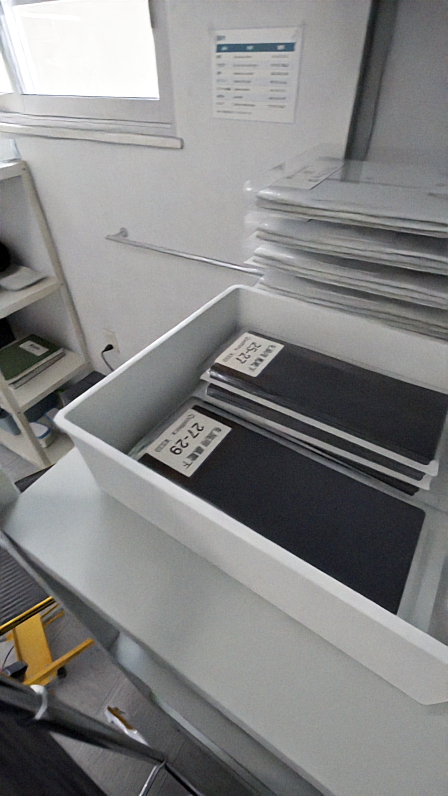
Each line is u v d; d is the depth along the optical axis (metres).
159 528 0.307
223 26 0.790
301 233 0.401
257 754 0.519
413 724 0.214
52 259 1.552
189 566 0.283
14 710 0.350
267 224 0.419
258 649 0.243
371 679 0.230
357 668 0.234
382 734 0.211
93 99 1.077
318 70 0.750
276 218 0.434
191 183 1.047
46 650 1.352
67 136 1.163
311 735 0.212
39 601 0.988
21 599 0.992
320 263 0.422
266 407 0.356
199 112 0.921
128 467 0.240
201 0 0.784
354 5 0.669
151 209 1.174
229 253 1.118
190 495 0.223
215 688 0.228
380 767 0.202
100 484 0.324
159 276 1.330
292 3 0.711
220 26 0.793
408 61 0.675
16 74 1.175
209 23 0.800
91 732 0.527
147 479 0.233
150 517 0.299
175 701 0.563
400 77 0.693
